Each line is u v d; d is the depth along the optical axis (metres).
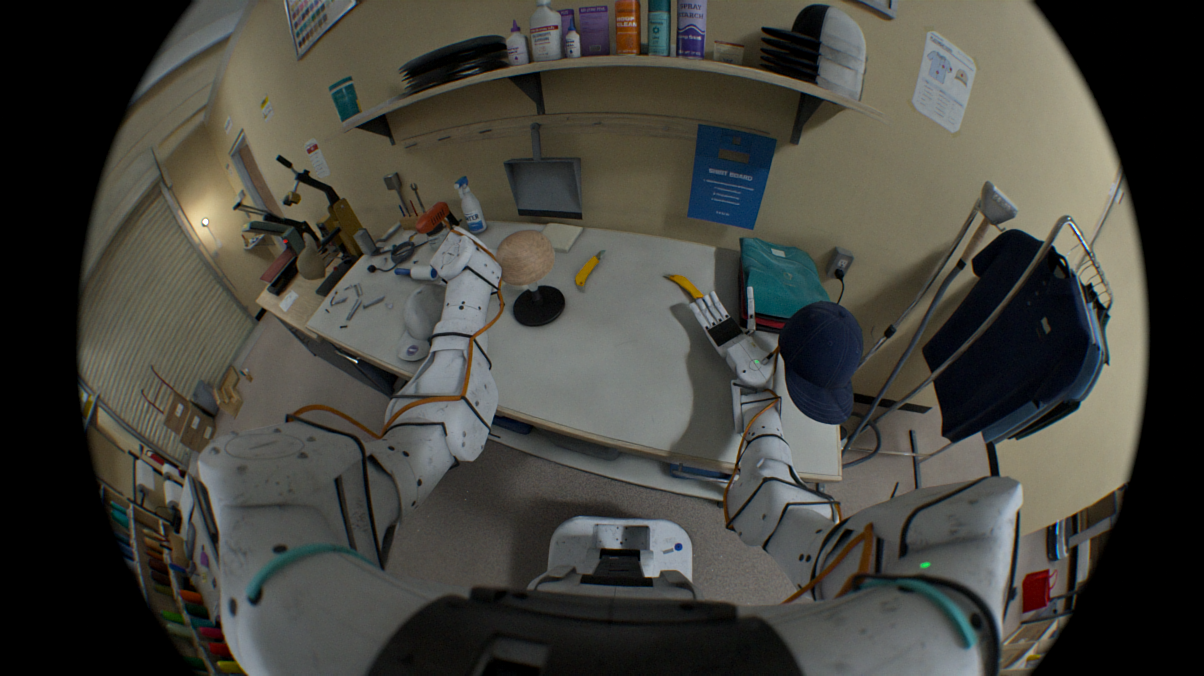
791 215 0.860
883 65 0.365
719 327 0.713
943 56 0.219
